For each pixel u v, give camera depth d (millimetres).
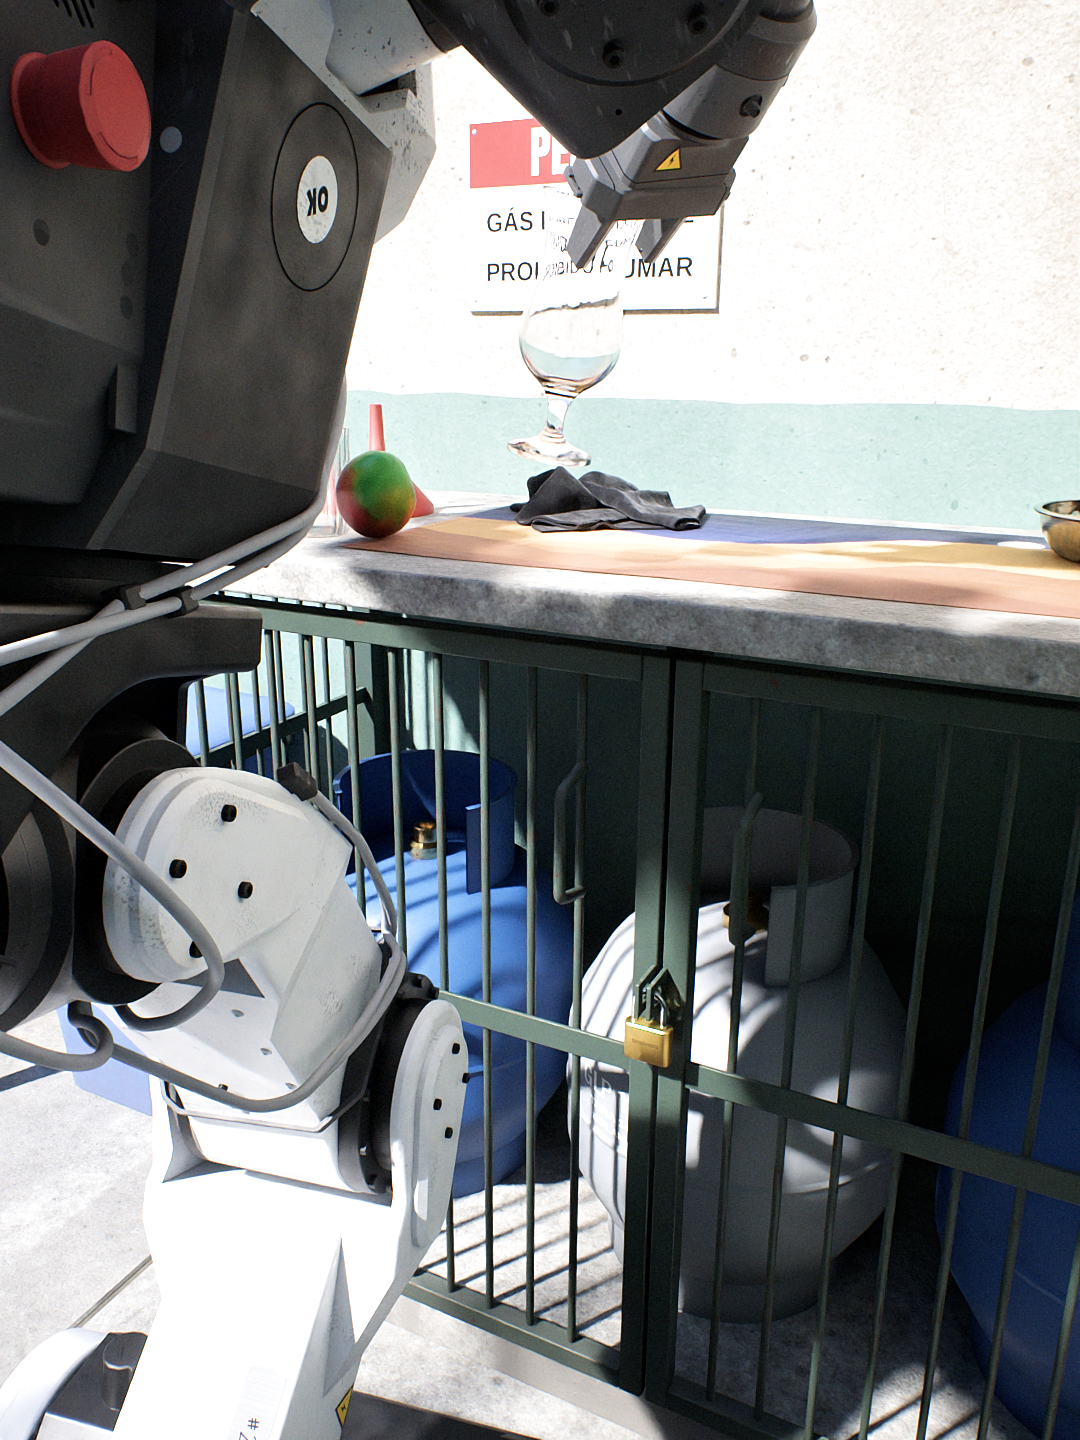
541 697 1487
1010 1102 1006
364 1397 939
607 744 1461
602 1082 1125
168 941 443
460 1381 1180
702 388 1284
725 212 1222
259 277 414
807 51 1145
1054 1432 1040
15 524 396
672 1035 926
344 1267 723
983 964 819
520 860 1364
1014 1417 1074
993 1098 1026
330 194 442
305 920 576
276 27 381
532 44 374
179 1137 777
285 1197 760
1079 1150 943
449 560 981
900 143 1129
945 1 1080
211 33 363
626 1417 1122
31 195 322
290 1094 588
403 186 505
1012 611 794
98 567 438
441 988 1061
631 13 366
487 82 1303
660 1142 983
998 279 1122
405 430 1473
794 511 1273
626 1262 1037
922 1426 947
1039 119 1071
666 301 1270
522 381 1381
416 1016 744
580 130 408
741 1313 1172
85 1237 1369
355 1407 930
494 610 899
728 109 693
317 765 1060
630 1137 997
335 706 1506
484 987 1037
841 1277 1236
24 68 313
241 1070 656
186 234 370
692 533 1124
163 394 381
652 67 382
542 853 1552
